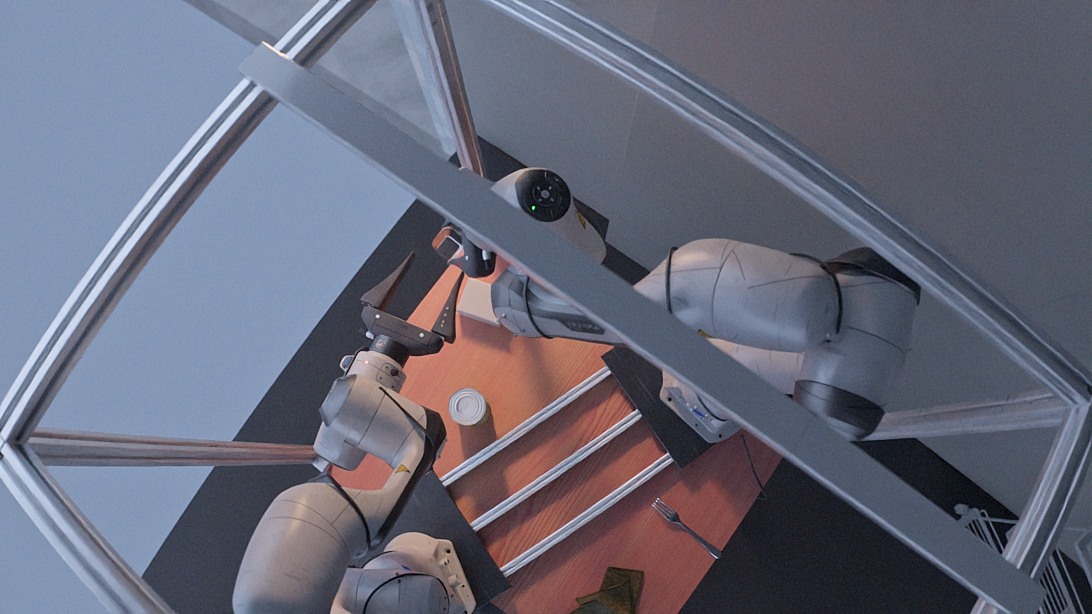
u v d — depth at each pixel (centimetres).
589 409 129.1
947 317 124.8
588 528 123.7
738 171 134.1
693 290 62.6
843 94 92.9
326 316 225.4
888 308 58.3
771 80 101.7
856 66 85.8
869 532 207.8
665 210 175.9
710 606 202.8
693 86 50.9
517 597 120.5
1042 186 78.0
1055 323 110.2
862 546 206.7
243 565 54.9
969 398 162.4
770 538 207.9
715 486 125.6
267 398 218.4
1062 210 78.4
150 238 49.5
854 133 98.9
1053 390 46.9
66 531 41.9
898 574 204.1
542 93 177.5
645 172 163.5
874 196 48.4
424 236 232.2
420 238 232.0
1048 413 50.2
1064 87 62.5
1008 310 46.3
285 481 211.8
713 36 101.3
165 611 42.6
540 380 130.4
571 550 122.7
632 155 159.7
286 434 215.6
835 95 94.3
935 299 122.7
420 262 230.0
